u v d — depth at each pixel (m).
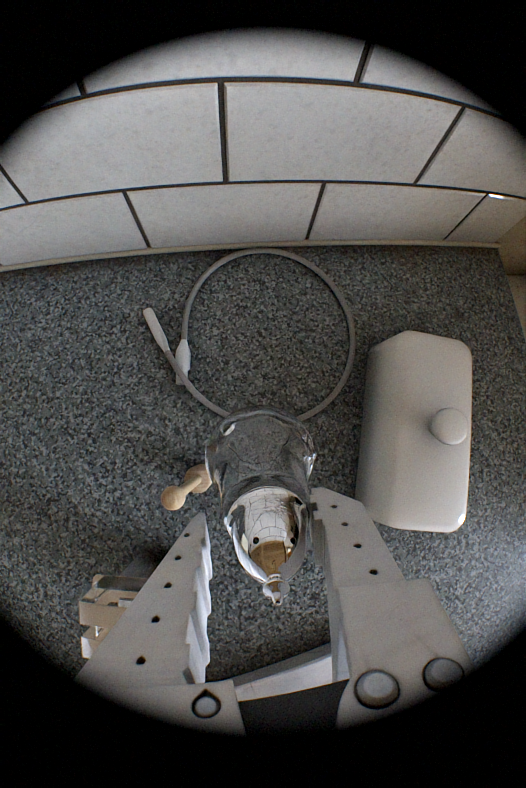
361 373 0.286
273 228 0.282
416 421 0.224
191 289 0.290
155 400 0.267
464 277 0.317
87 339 0.273
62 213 0.227
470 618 0.248
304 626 0.239
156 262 0.293
